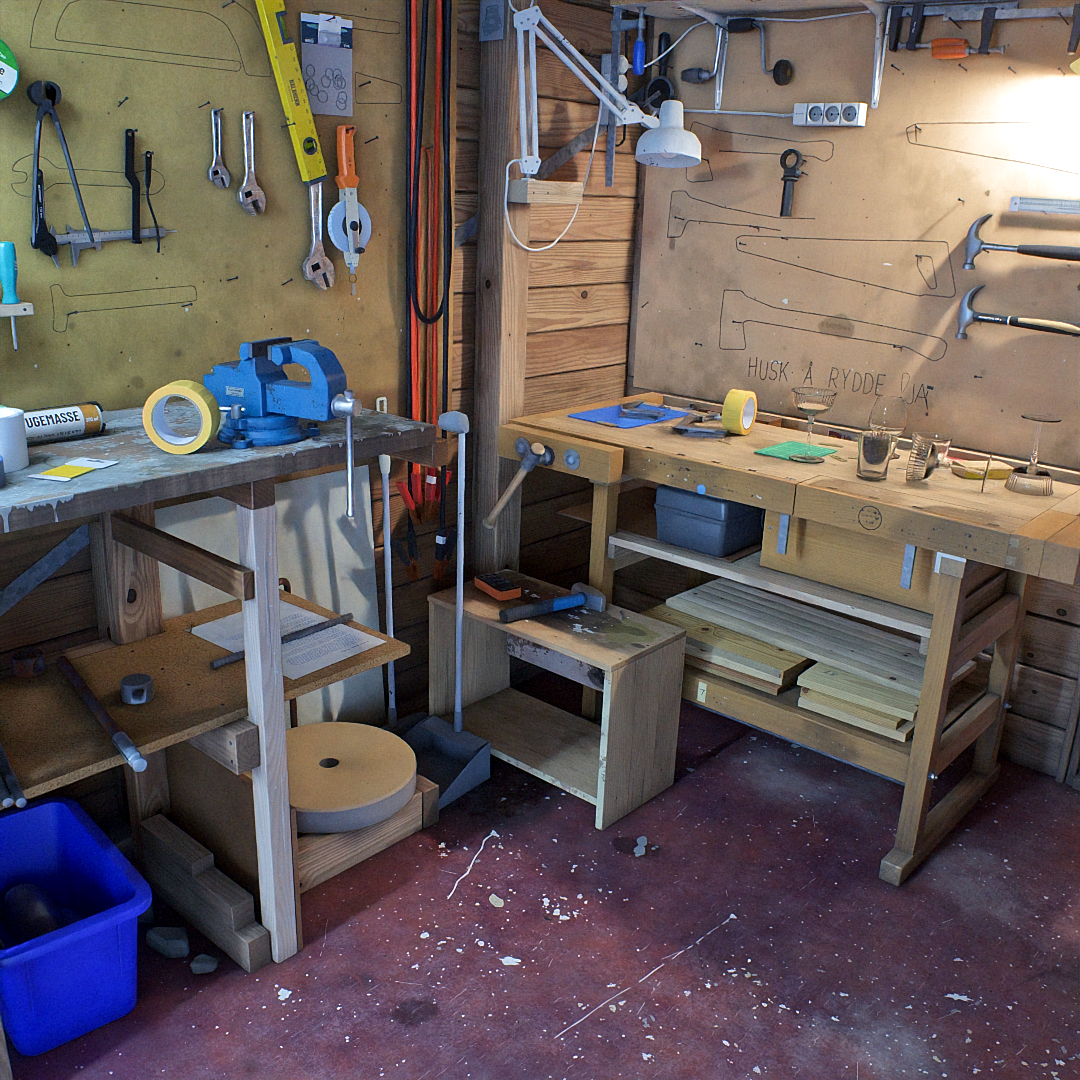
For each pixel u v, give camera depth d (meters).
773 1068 1.783
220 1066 1.741
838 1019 1.897
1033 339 2.534
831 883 2.285
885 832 2.478
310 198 2.208
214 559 1.782
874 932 2.132
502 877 2.271
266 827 1.898
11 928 1.846
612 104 2.648
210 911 2.008
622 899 2.213
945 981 1.997
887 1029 1.875
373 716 2.780
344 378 1.747
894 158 2.661
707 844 2.413
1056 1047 1.836
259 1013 1.862
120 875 1.838
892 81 2.621
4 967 1.614
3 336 1.815
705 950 2.068
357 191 2.305
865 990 1.970
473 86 2.626
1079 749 2.669
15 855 1.997
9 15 1.695
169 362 2.066
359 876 2.254
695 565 2.550
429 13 2.334
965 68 2.500
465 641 2.796
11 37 1.706
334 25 2.143
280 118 2.121
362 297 2.384
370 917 2.127
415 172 2.360
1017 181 2.479
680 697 2.582
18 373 1.850
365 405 2.464
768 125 2.866
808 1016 1.903
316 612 2.272
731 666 2.618
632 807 2.532
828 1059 1.805
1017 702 2.760
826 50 2.714
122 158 1.898
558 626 2.519
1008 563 2.022
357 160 2.286
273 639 1.802
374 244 2.374
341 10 2.165
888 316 2.761
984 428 2.658
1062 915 2.193
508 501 2.940
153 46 1.890
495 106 2.618
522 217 2.723
